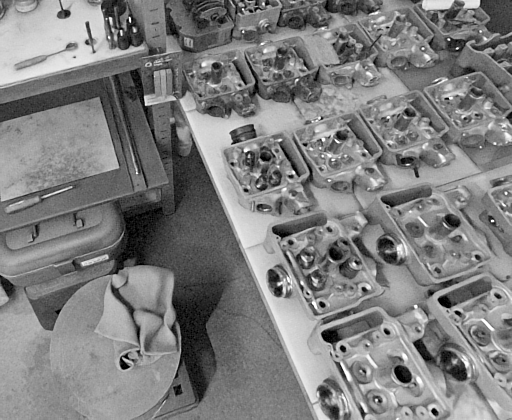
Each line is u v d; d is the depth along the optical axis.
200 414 1.353
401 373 0.672
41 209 1.179
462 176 0.975
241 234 0.922
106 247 1.277
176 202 1.796
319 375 0.759
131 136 1.297
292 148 0.969
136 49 0.985
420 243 0.830
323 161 0.943
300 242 0.836
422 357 0.767
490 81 1.041
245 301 1.547
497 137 0.994
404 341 0.727
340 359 0.699
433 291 0.819
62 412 1.375
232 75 1.118
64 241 1.239
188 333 1.494
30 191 1.209
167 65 1.022
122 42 0.970
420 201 0.874
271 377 1.402
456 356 0.738
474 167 0.987
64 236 1.251
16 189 1.215
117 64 0.985
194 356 1.450
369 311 0.746
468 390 0.735
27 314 1.560
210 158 1.040
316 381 0.754
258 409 1.352
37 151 1.288
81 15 1.070
